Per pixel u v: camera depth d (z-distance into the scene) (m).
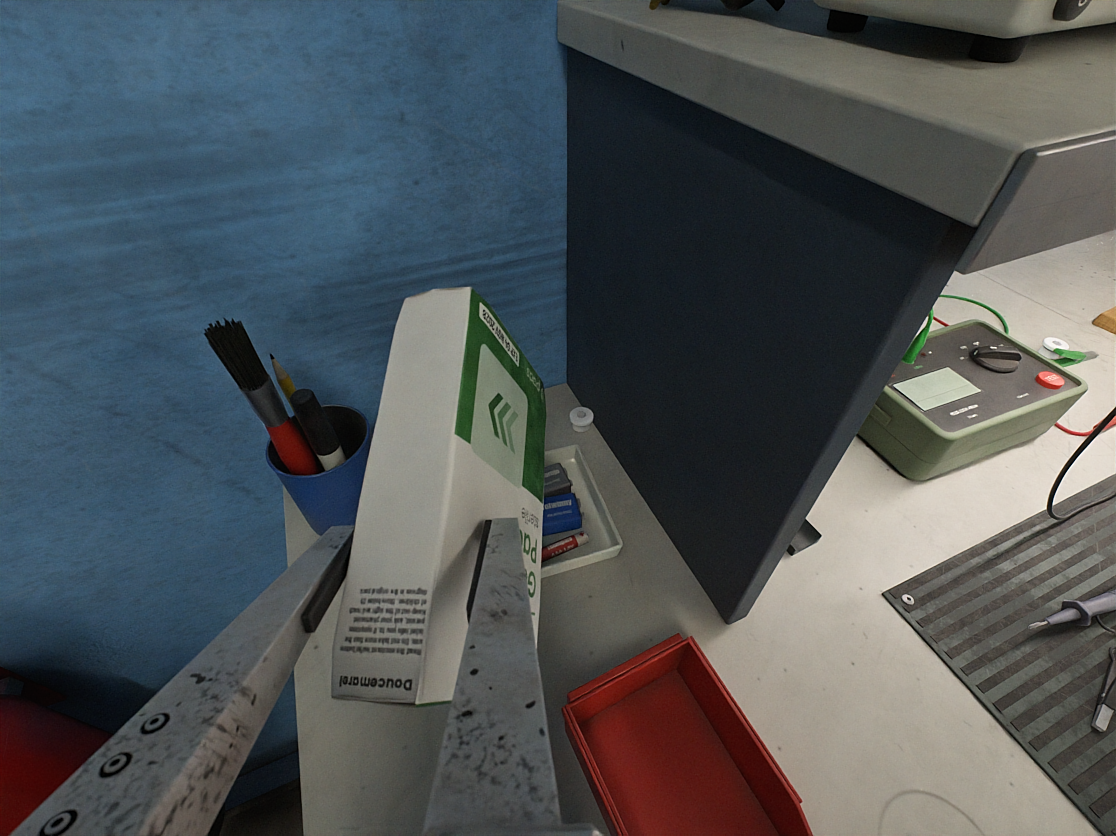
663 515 0.408
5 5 0.236
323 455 0.356
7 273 0.301
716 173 0.238
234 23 0.270
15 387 0.342
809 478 0.241
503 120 0.354
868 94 0.159
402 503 0.119
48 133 0.269
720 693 0.288
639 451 0.415
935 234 0.156
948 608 0.367
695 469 0.338
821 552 0.402
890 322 0.179
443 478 0.119
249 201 0.326
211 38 0.270
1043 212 0.141
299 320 0.390
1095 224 0.158
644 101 0.273
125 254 0.318
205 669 0.087
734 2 0.257
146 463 0.418
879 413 0.449
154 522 0.459
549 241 0.431
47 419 0.364
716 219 0.247
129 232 0.311
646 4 0.297
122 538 0.457
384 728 0.319
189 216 0.318
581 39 0.302
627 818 0.285
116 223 0.306
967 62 0.188
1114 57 0.192
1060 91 0.159
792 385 0.232
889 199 0.166
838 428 0.216
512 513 0.154
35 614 0.474
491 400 0.145
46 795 0.449
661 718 0.319
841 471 0.459
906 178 0.154
